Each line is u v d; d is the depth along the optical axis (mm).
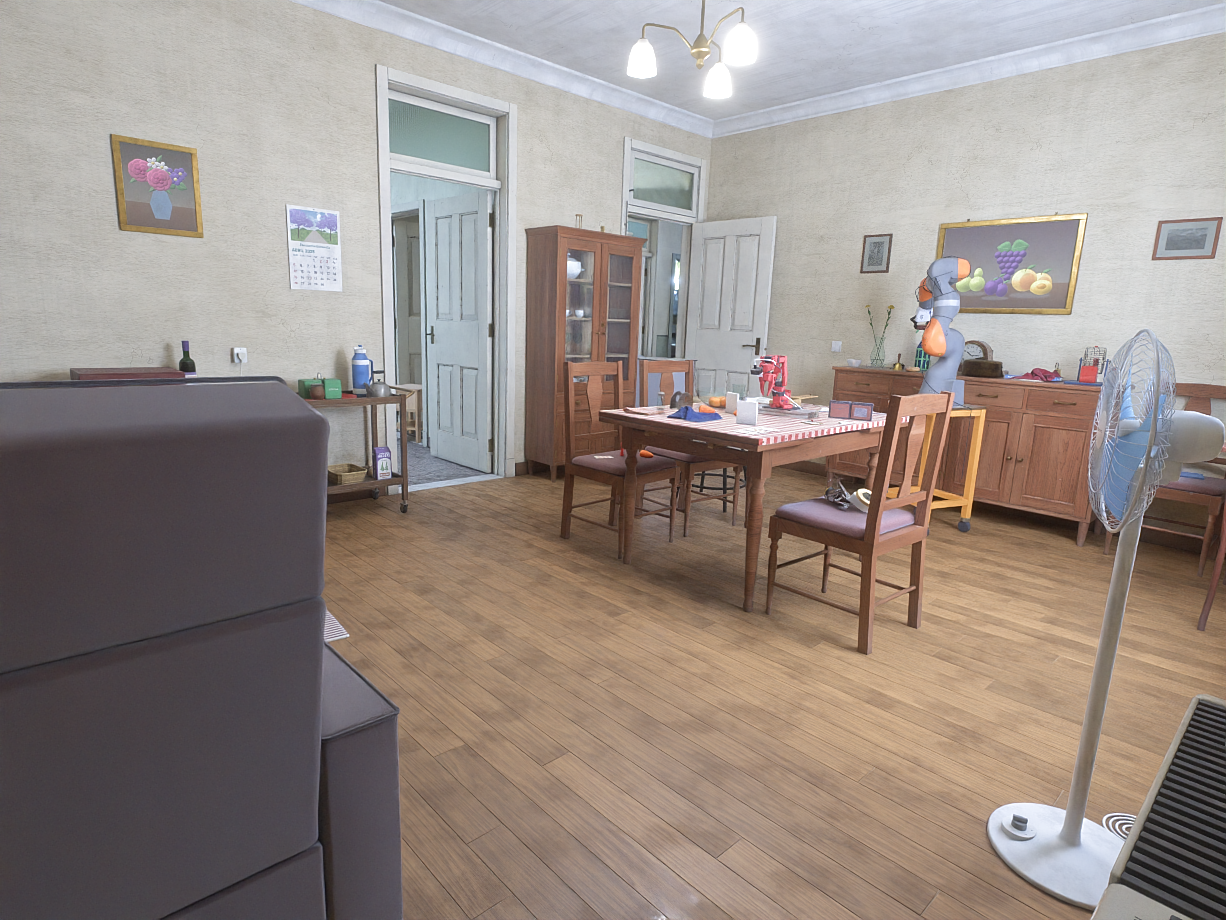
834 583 3254
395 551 3468
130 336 3449
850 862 1550
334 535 3681
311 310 4020
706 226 5985
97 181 3258
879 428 3265
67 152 3168
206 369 3703
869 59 4459
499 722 2036
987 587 3277
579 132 5102
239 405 733
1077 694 2320
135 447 633
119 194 3309
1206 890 610
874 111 5011
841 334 5387
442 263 5377
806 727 2069
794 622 2806
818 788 1796
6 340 3135
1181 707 2262
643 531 3955
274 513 743
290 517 757
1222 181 3699
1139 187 3957
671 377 4190
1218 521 3771
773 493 4980
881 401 4728
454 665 2358
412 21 4075
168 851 796
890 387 4670
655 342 9505
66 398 670
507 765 1842
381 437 4449
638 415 3127
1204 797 734
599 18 4004
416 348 6932
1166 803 723
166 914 831
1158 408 1226
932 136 4741
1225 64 3641
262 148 3705
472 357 5215
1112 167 4037
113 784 723
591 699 2178
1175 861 642
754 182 5808
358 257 4153
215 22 3467
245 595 755
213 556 714
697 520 4219
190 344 3632
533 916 1381
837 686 2314
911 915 1415
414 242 6733
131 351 3462
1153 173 3905
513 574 3216
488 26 4171
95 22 3157
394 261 6654
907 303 4989
